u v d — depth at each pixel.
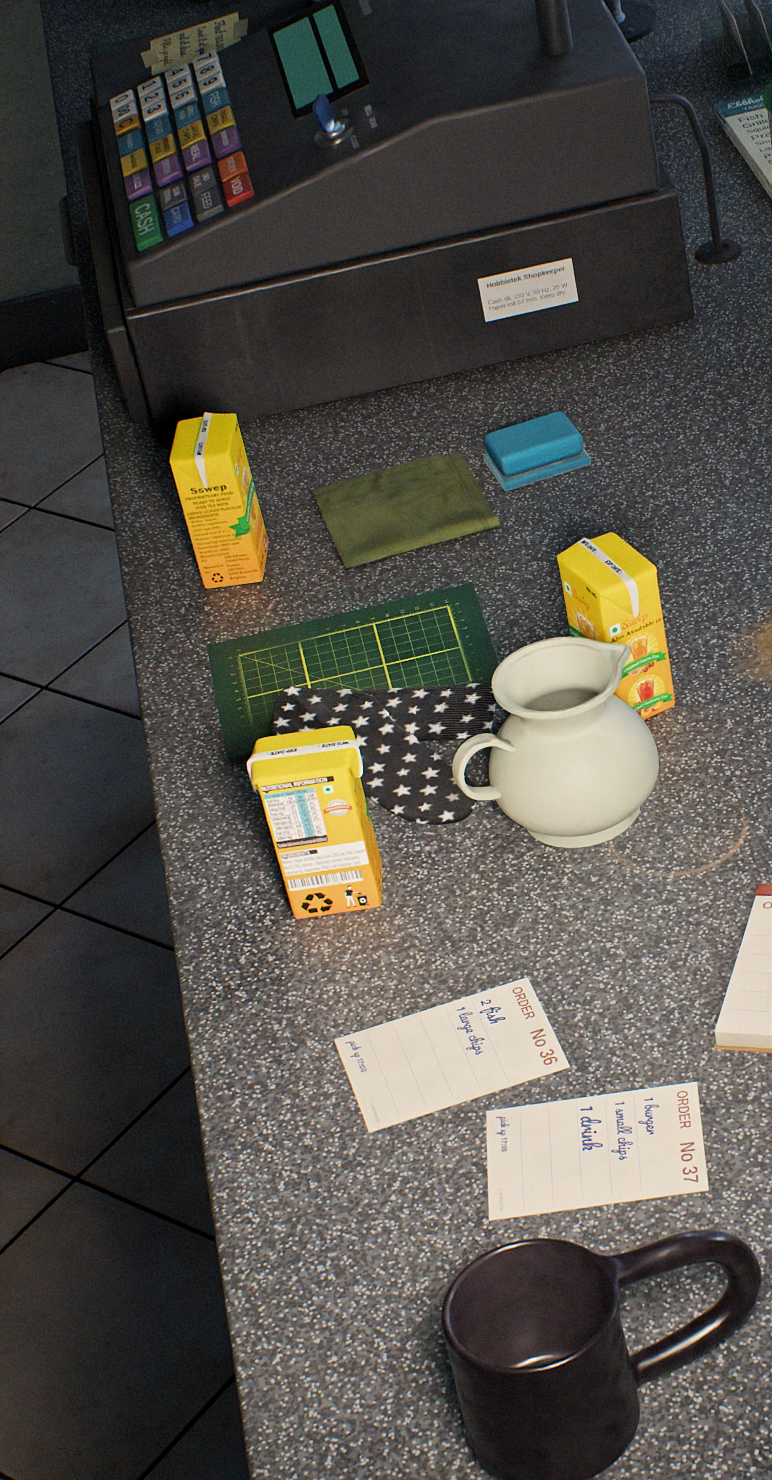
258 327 2.136
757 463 2.041
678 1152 1.516
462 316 2.165
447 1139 1.550
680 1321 1.426
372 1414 1.407
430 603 1.952
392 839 1.761
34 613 3.678
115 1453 2.568
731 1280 1.391
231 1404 2.594
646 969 1.635
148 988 3.065
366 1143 1.556
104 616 3.649
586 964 1.646
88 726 3.463
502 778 1.709
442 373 2.188
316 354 2.158
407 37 2.198
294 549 2.038
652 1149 1.520
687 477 2.040
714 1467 1.353
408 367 2.180
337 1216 1.516
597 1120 1.544
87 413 4.070
